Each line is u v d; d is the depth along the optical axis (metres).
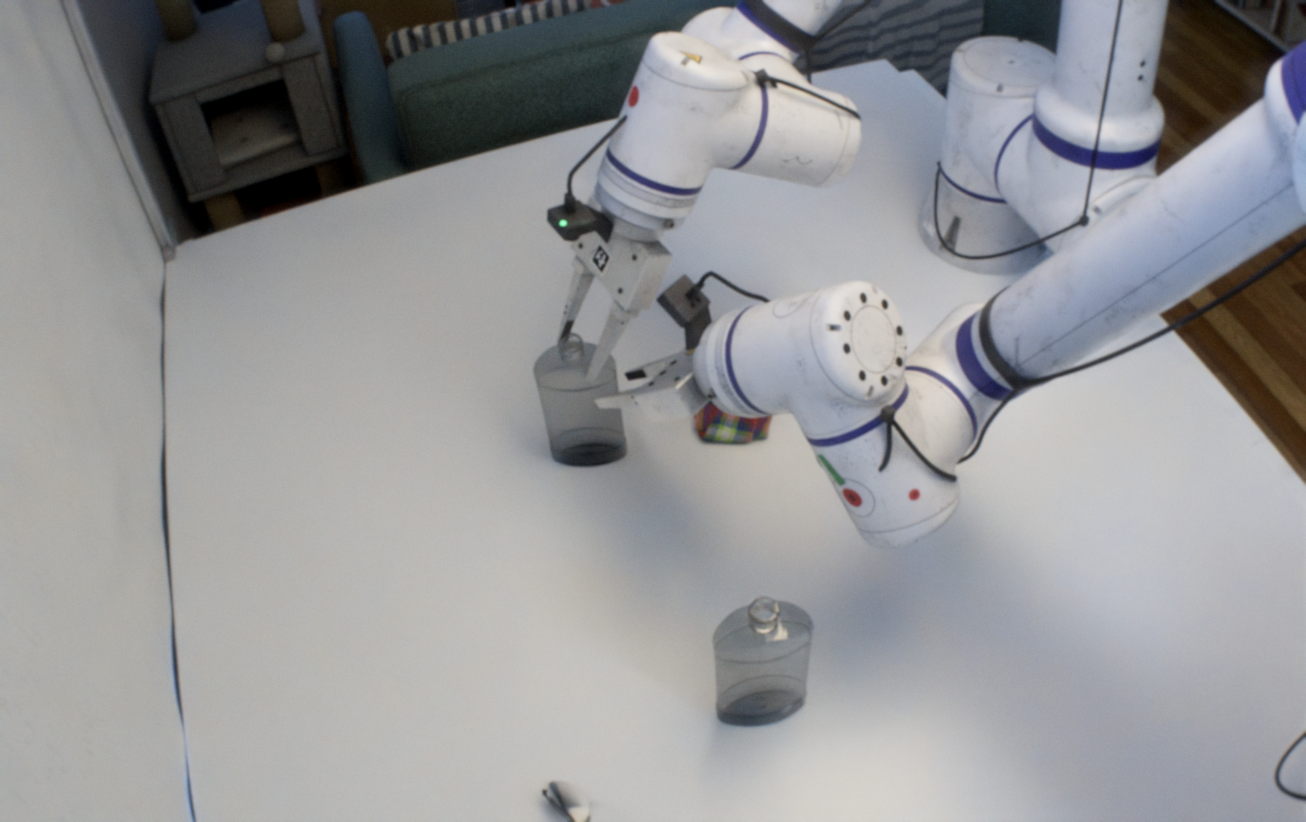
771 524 1.182
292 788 0.995
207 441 1.321
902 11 1.973
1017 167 1.231
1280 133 0.568
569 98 1.909
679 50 0.917
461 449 1.285
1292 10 2.953
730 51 1.056
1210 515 1.142
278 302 1.497
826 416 0.867
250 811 0.978
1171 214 0.677
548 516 1.209
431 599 1.142
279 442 1.312
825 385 0.842
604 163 0.995
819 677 1.051
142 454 1.231
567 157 1.686
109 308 1.228
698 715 1.032
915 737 0.998
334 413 1.339
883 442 0.870
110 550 1.009
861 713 1.020
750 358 0.891
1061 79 1.094
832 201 1.566
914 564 1.133
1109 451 1.217
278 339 1.443
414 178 1.680
